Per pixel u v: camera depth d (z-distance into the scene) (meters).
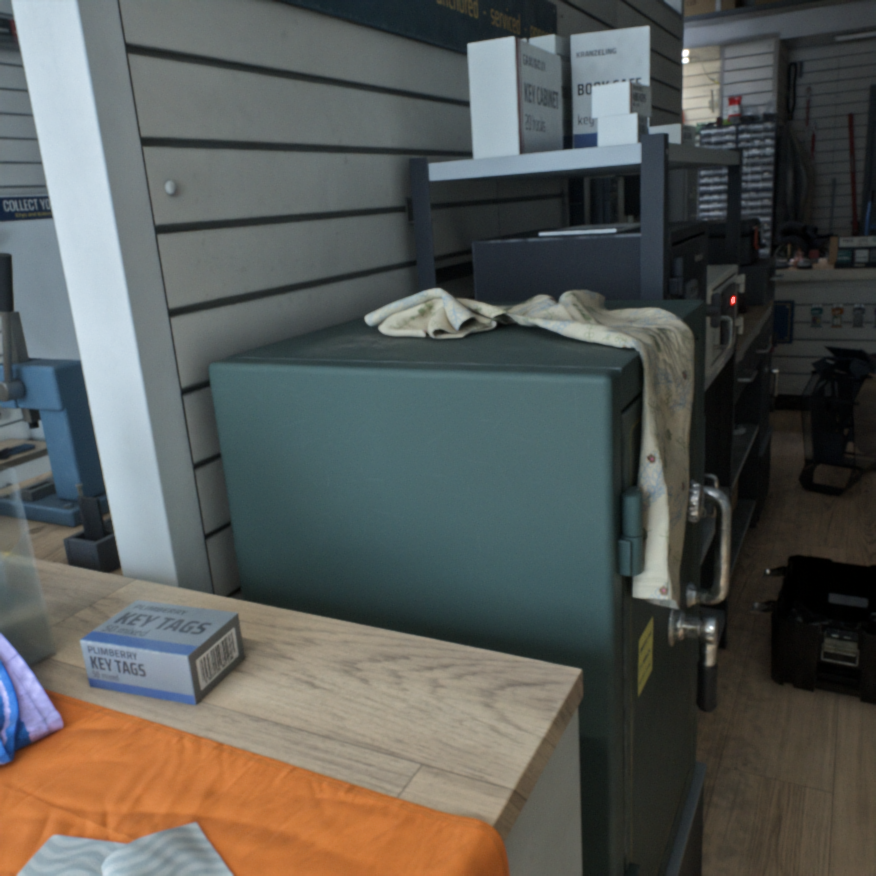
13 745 0.656
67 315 3.357
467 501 0.901
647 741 1.067
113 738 0.681
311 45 1.214
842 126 7.393
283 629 0.841
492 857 0.541
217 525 1.101
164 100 0.970
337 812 0.579
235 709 0.711
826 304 4.569
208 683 0.736
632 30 1.631
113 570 1.160
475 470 0.885
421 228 1.482
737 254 2.090
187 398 1.035
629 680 0.948
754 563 2.930
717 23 6.843
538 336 1.036
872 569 2.430
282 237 1.184
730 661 2.345
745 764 1.928
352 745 0.652
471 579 0.928
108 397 1.002
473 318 1.136
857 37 6.774
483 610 0.933
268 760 0.639
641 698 1.015
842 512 3.314
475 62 1.396
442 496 0.914
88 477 1.366
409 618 0.986
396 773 0.616
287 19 1.161
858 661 2.101
